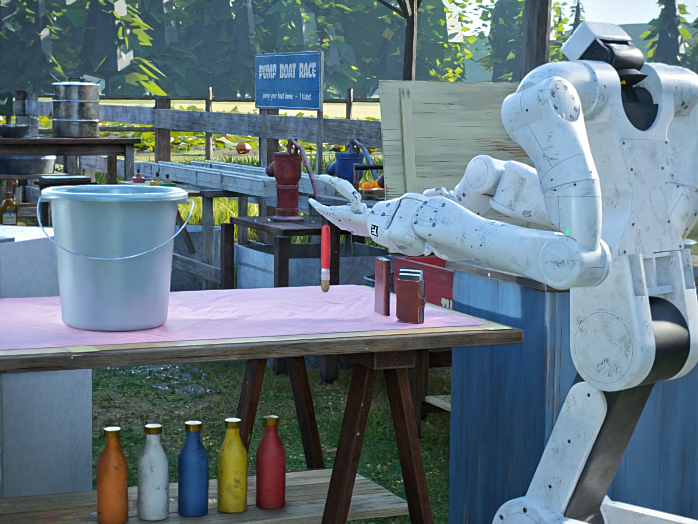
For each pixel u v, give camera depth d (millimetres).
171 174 8435
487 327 3195
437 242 2759
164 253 3085
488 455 3598
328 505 3171
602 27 2810
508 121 2635
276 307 3440
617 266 2715
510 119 2631
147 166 8853
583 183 2558
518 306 3450
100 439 5450
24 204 13351
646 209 2769
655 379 2783
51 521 3164
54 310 3345
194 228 9399
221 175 7680
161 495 3177
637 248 2746
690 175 2915
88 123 11081
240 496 3246
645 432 3466
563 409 2863
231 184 7556
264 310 3390
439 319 3293
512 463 3496
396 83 5545
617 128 2724
